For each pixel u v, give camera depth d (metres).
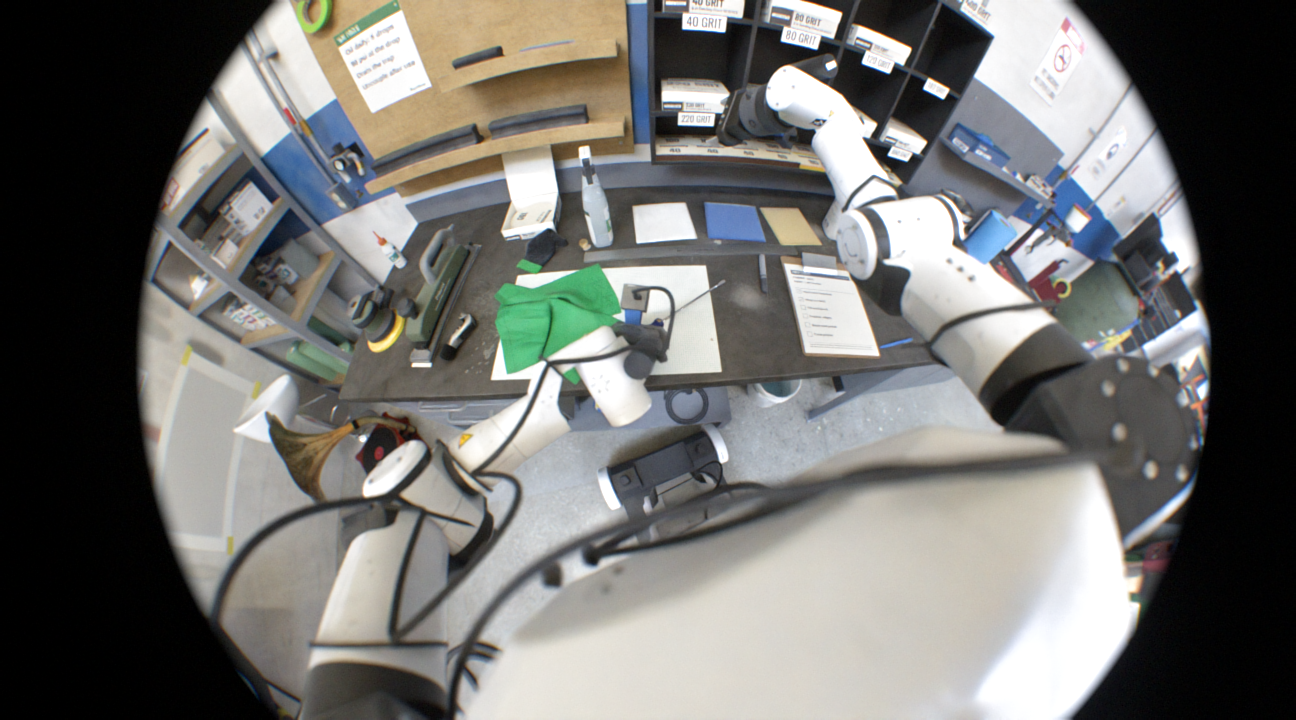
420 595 0.120
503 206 0.818
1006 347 0.122
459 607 0.929
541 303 0.584
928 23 0.258
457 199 0.768
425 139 0.529
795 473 1.314
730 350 0.595
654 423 1.195
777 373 0.575
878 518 0.064
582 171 0.541
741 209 0.812
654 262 0.700
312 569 0.693
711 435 1.205
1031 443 0.057
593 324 0.604
